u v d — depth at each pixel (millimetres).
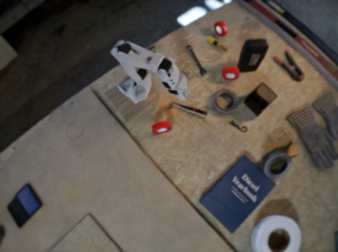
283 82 815
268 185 668
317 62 804
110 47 2134
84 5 2416
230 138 757
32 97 2016
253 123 769
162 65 586
